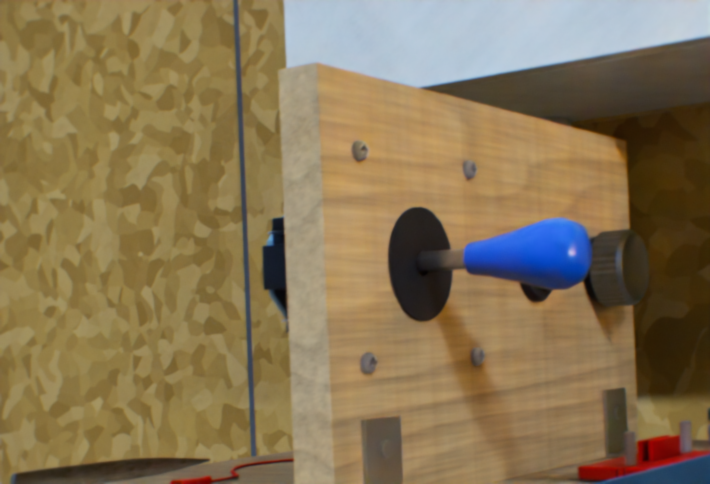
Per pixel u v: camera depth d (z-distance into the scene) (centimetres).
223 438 102.4
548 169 60.9
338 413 46.5
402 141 50.6
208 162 102.9
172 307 105.4
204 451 103.6
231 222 101.6
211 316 103.0
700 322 79.6
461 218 54.1
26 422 115.8
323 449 46.3
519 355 57.8
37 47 114.3
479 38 67.2
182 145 104.5
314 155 46.4
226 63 101.7
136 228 107.6
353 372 47.3
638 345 82.0
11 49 116.3
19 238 116.1
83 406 111.6
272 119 99.0
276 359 99.1
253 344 100.4
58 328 113.3
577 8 64.0
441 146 53.0
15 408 116.7
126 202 108.3
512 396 57.1
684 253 80.2
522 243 47.4
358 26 71.7
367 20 71.3
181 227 104.7
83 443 111.6
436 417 51.9
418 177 51.5
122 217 108.6
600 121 82.7
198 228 103.6
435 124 52.7
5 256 117.2
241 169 101.1
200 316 103.6
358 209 48.0
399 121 50.5
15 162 116.2
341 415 46.6
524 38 65.7
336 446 46.3
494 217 56.4
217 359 102.6
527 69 65.7
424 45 69.2
